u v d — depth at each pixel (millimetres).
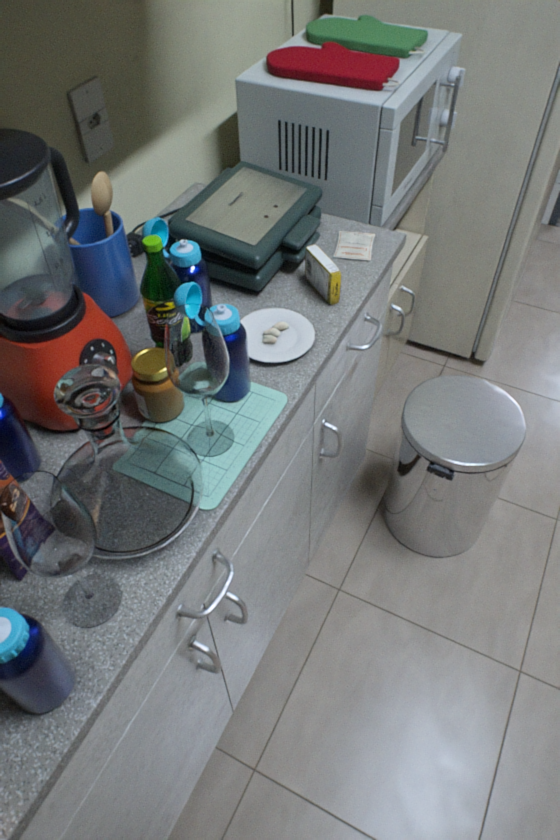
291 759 1382
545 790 1332
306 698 1467
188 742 1099
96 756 739
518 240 1789
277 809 1319
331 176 1305
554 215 2760
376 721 1430
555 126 1537
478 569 1679
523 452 1942
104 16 1012
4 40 864
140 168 1225
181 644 882
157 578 749
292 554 1355
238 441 885
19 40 886
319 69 1213
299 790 1341
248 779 1357
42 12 904
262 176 1201
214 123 1407
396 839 1279
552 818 1298
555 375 2164
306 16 1628
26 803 595
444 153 1629
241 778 1359
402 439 1494
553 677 1488
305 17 1625
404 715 1438
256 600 1199
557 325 2341
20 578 748
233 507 840
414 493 1539
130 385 968
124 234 1012
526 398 2095
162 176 1299
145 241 825
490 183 1711
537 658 1518
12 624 559
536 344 2273
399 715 1438
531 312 2395
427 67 1272
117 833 910
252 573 1104
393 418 2047
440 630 1569
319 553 1721
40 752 624
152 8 1105
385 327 1731
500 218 1768
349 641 1556
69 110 1012
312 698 1467
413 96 1219
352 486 1869
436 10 1480
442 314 2098
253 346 1013
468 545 1691
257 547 1075
